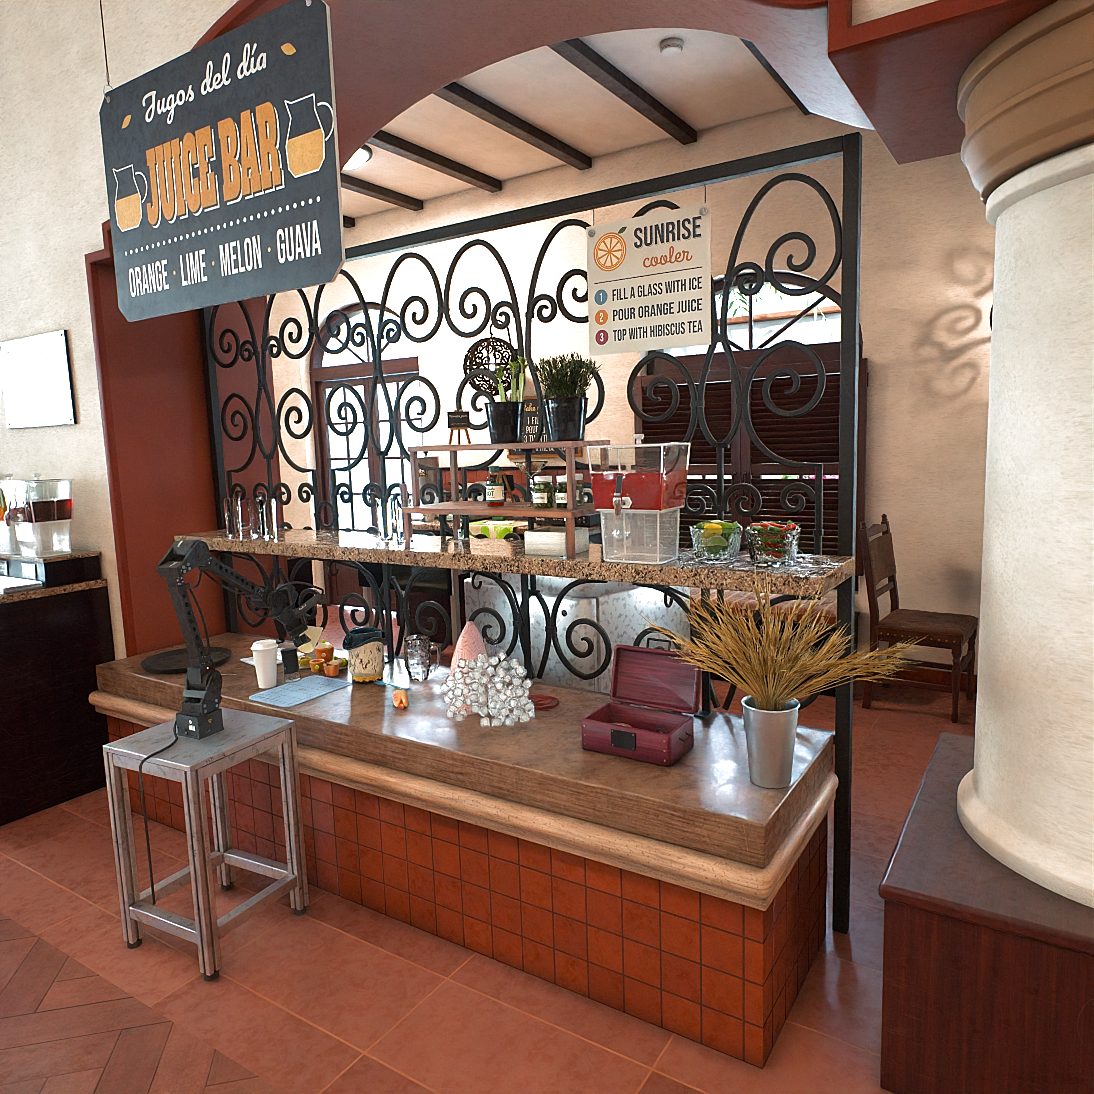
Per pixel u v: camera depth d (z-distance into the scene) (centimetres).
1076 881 161.8
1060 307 158.2
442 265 601.5
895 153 223.1
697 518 512.7
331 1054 192.2
